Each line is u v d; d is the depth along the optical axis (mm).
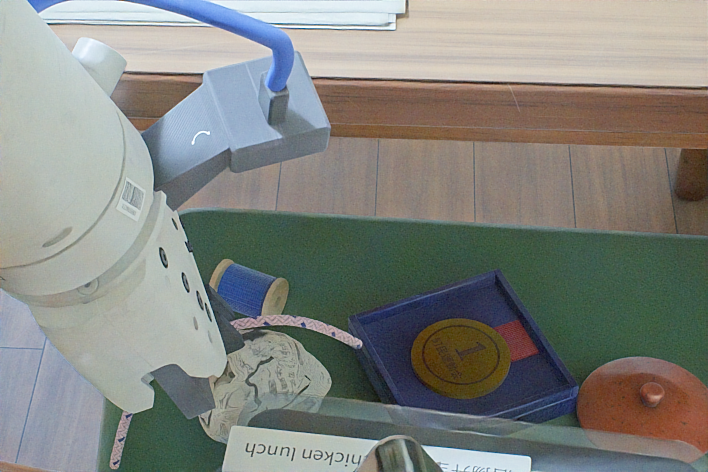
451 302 843
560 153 1600
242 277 841
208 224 906
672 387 803
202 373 592
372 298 865
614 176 1575
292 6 607
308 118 524
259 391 749
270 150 521
